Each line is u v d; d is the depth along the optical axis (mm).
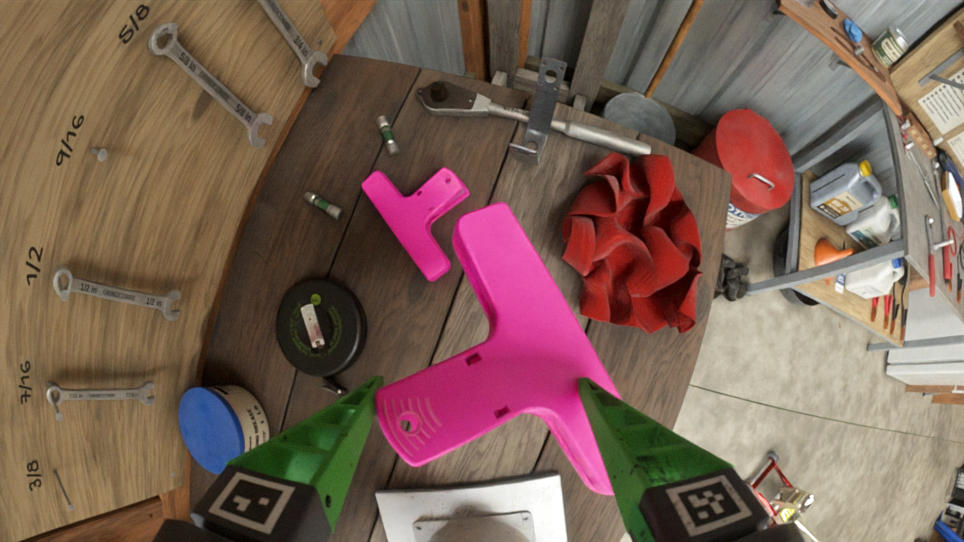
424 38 856
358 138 452
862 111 659
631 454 90
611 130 442
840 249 949
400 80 465
